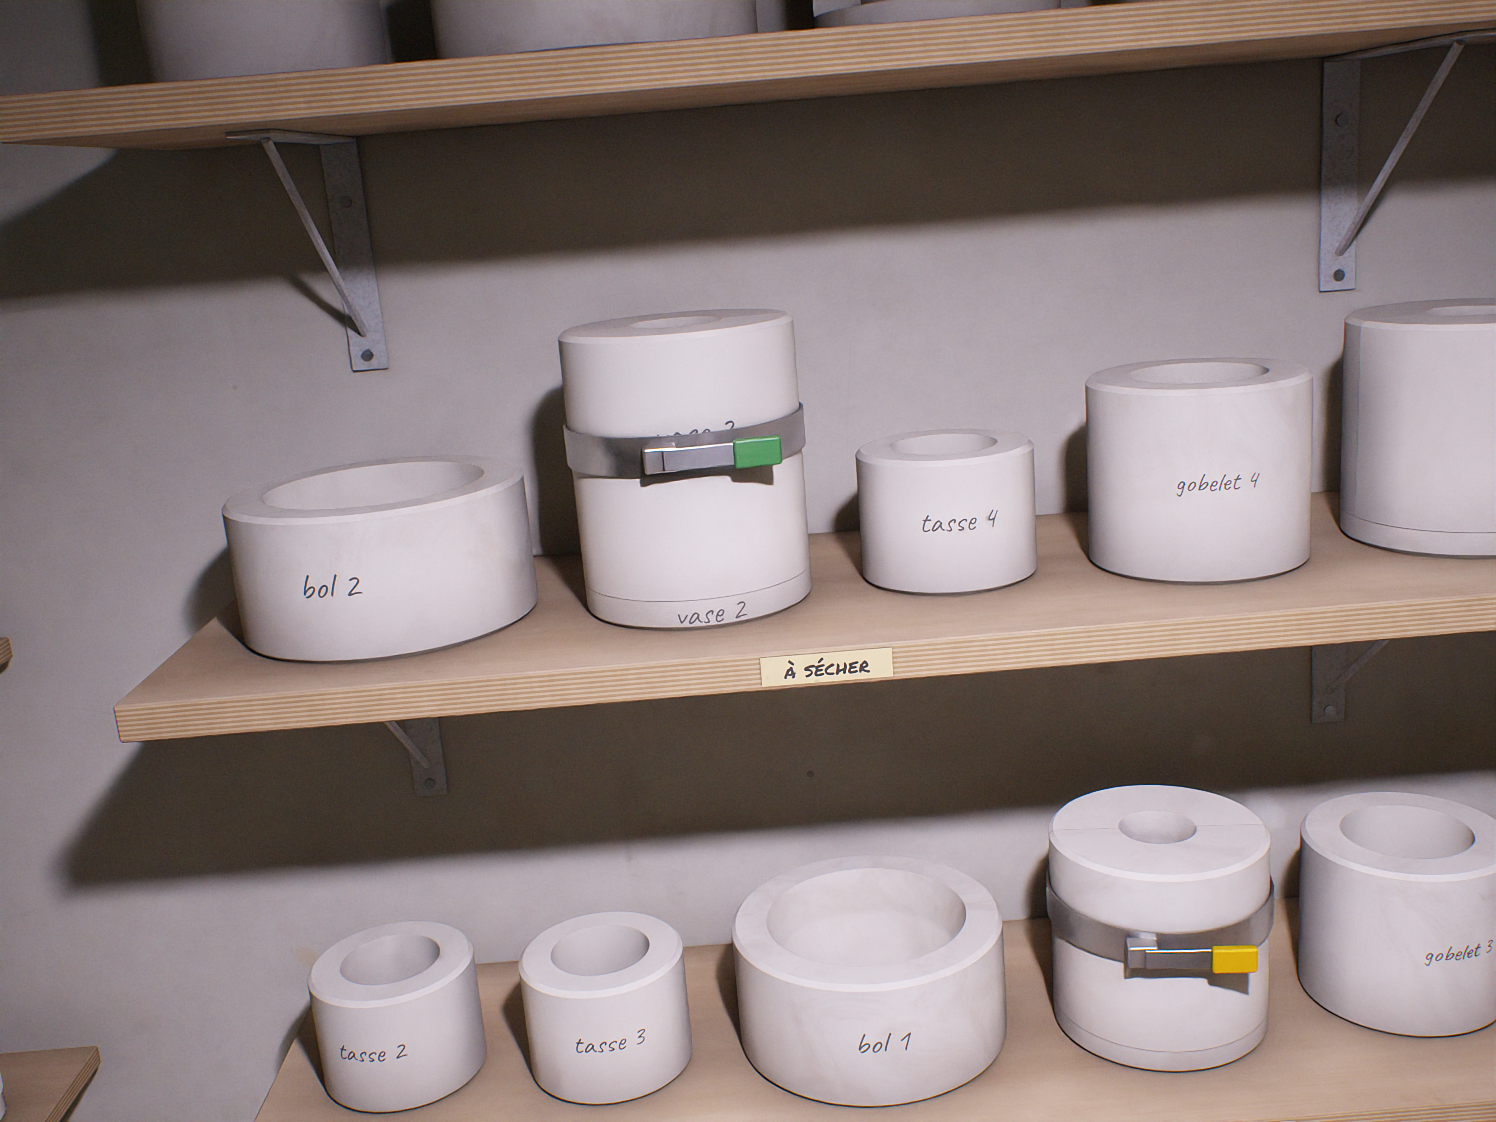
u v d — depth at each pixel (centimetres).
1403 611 78.6
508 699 78.8
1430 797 99.9
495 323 99.1
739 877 109.8
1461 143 97.4
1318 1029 94.3
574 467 84.3
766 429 81.8
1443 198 98.3
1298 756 108.2
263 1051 112.6
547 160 96.5
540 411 100.7
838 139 96.6
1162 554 84.0
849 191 97.4
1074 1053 93.9
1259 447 81.6
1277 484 82.6
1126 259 98.9
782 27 94.7
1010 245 98.5
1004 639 78.5
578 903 110.0
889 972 89.2
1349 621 78.7
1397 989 92.0
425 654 82.8
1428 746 108.2
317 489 92.7
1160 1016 90.0
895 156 96.9
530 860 109.1
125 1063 112.7
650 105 86.1
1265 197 98.1
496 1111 92.8
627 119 96.0
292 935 110.2
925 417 101.3
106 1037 112.1
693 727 106.7
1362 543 89.4
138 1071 112.8
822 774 107.8
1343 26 71.0
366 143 96.0
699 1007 102.6
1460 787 109.1
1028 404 101.2
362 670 80.9
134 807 107.4
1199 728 107.5
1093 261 98.9
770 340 81.5
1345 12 70.9
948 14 75.9
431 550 81.7
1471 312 89.1
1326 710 106.7
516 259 98.1
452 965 94.9
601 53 70.7
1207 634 78.7
